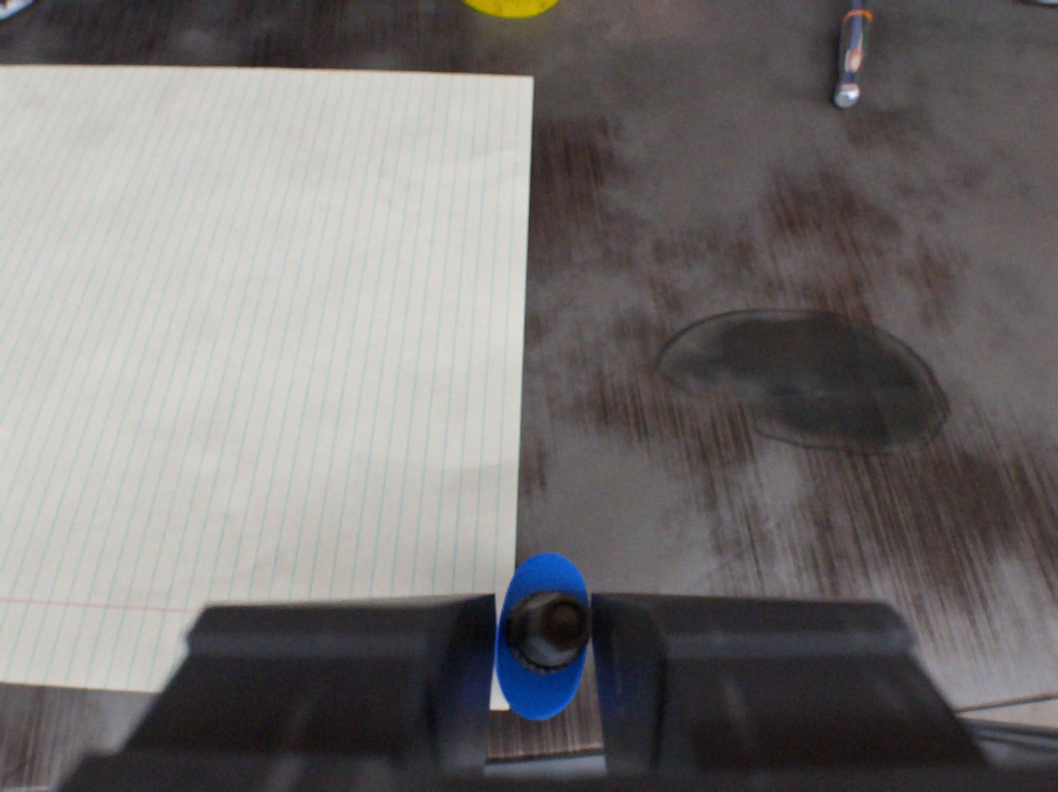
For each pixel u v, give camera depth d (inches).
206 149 11.41
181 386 9.40
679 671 2.24
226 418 9.20
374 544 8.49
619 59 12.69
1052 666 8.00
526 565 6.01
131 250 10.43
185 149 11.41
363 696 2.16
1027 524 8.80
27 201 10.84
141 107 11.85
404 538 8.53
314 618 2.44
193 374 9.49
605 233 10.80
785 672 2.22
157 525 8.52
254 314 9.95
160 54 12.51
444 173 11.27
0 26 12.86
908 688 2.12
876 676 2.18
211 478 8.81
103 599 8.09
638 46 12.88
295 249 10.50
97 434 9.05
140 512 8.58
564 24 13.12
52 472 8.79
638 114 12.04
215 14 13.07
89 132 11.56
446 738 2.79
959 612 8.28
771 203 11.18
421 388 9.48
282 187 11.06
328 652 2.35
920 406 9.52
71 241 10.49
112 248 10.44
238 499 8.70
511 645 5.41
